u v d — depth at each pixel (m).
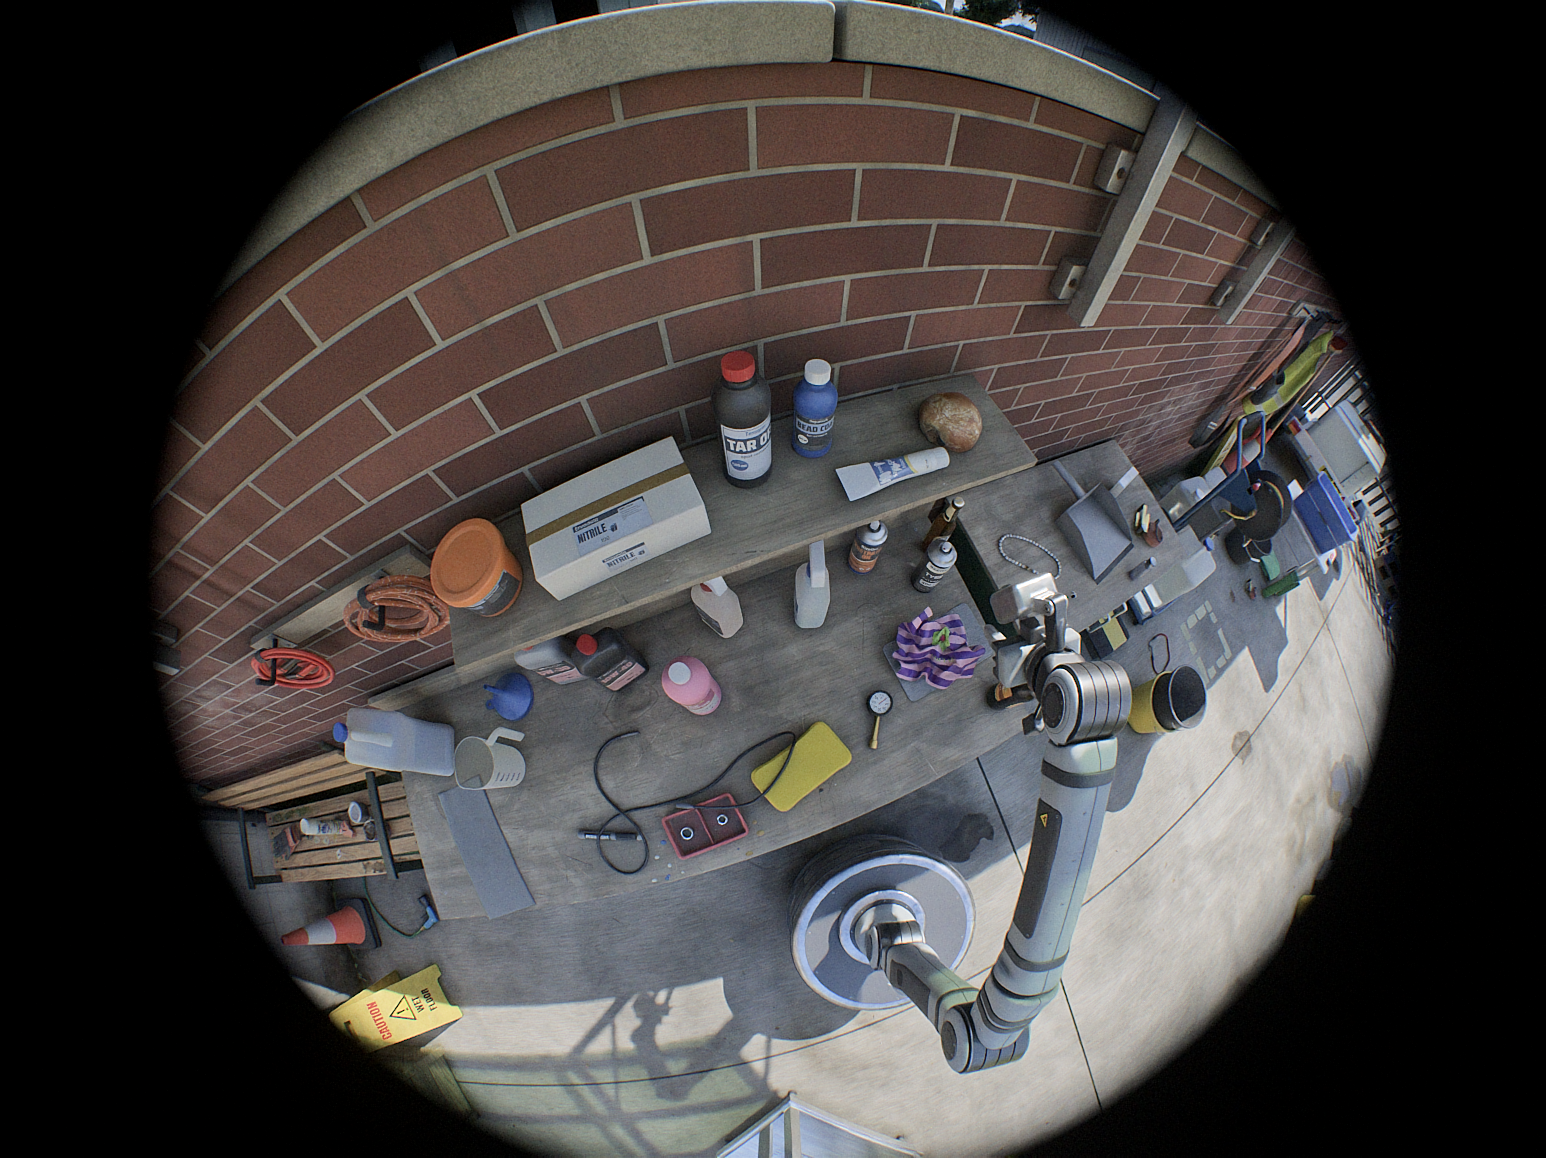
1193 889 1.317
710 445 0.659
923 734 0.951
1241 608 1.916
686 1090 1.093
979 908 1.445
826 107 0.268
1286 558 2.054
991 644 0.594
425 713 0.954
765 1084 1.119
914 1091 1.066
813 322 0.526
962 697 0.980
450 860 0.806
